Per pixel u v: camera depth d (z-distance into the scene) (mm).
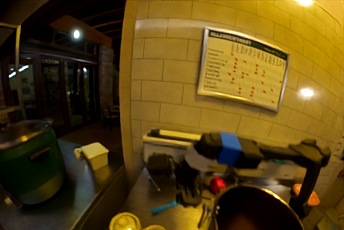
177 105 525
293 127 473
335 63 251
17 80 399
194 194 242
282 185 617
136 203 463
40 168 300
